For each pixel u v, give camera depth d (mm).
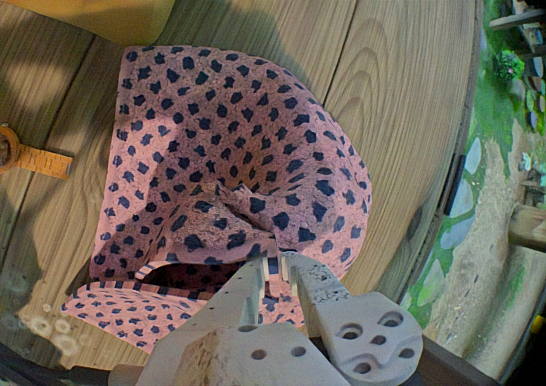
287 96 181
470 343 1467
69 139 222
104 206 221
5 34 209
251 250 130
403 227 270
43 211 222
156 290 159
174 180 217
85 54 224
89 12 178
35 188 221
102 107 224
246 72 196
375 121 256
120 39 200
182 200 153
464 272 1364
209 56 201
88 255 229
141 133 214
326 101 249
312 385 51
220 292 114
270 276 131
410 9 257
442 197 274
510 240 1404
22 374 210
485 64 1294
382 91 256
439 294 1332
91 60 220
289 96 180
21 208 221
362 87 252
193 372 66
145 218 225
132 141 216
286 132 175
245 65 197
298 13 240
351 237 145
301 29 241
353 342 58
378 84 255
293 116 175
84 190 226
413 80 261
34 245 223
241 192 146
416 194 270
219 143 205
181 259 134
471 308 1411
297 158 166
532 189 1368
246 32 235
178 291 152
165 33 226
